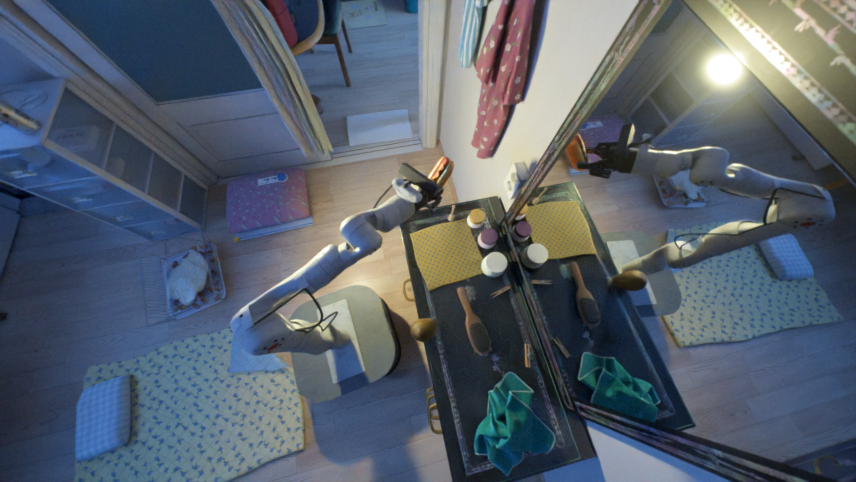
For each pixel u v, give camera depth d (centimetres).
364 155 205.7
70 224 180.9
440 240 104.4
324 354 126.3
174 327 157.8
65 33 106.6
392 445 138.4
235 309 162.2
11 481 130.5
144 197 141.5
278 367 145.9
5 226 172.8
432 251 102.7
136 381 146.1
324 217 186.0
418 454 137.2
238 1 102.6
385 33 260.2
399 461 136.0
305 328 65.3
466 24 97.1
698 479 49.9
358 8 271.7
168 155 163.0
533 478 134.3
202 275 159.3
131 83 127.6
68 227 180.1
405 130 214.5
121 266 170.8
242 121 158.8
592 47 53.7
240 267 171.9
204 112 148.3
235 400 143.6
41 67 111.3
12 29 99.6
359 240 62.5
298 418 140.1
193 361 150.2
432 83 158.4
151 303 148.3
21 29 100.8
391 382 149.1
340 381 122.2
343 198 191.8
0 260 167.1
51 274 168.2
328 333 100.1
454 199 192.3
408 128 215.2
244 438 137.4
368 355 126.4
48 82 114.3
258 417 140.9
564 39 60.6
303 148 174.6
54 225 180.4
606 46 50.6
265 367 147.5
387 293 167.3
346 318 131.5
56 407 142.1
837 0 22.7
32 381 146.4
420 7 129.0
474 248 103.4
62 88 113.9
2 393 144.1
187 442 136.3
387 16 270.0
